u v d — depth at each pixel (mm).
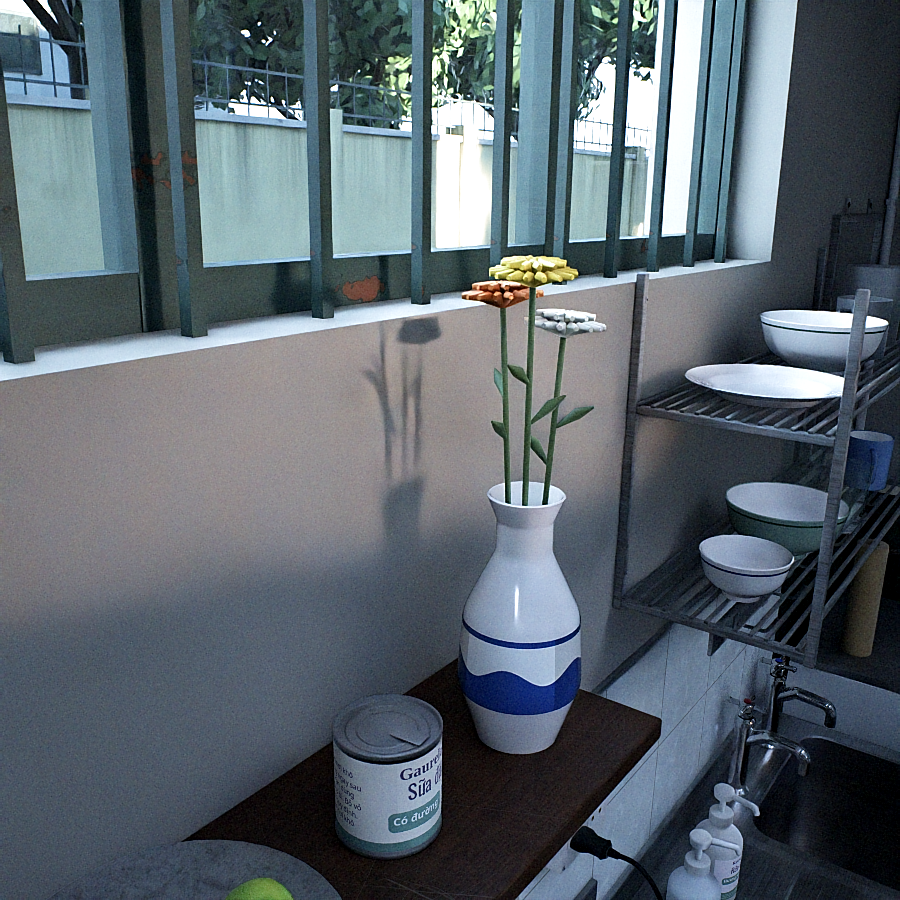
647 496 1148
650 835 1403
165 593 547
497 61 799
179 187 550
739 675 1661
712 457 1327
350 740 579
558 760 686
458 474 785
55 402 465
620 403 1030
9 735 478
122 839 554
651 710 1295
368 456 681
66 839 519
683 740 1451
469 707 698
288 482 616
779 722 1825
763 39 1316
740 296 1300
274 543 616
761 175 1363
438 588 792
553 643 657
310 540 645
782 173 1356
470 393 777
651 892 1370
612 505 1064
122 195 574
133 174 565
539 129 956
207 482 558
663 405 1136
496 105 810
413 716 608
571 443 949
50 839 510
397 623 752
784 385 1117
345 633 697
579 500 990
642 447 1106
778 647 998
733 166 1288
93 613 508
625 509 1077
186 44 531
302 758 682
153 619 543
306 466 628
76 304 552
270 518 609
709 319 1214
